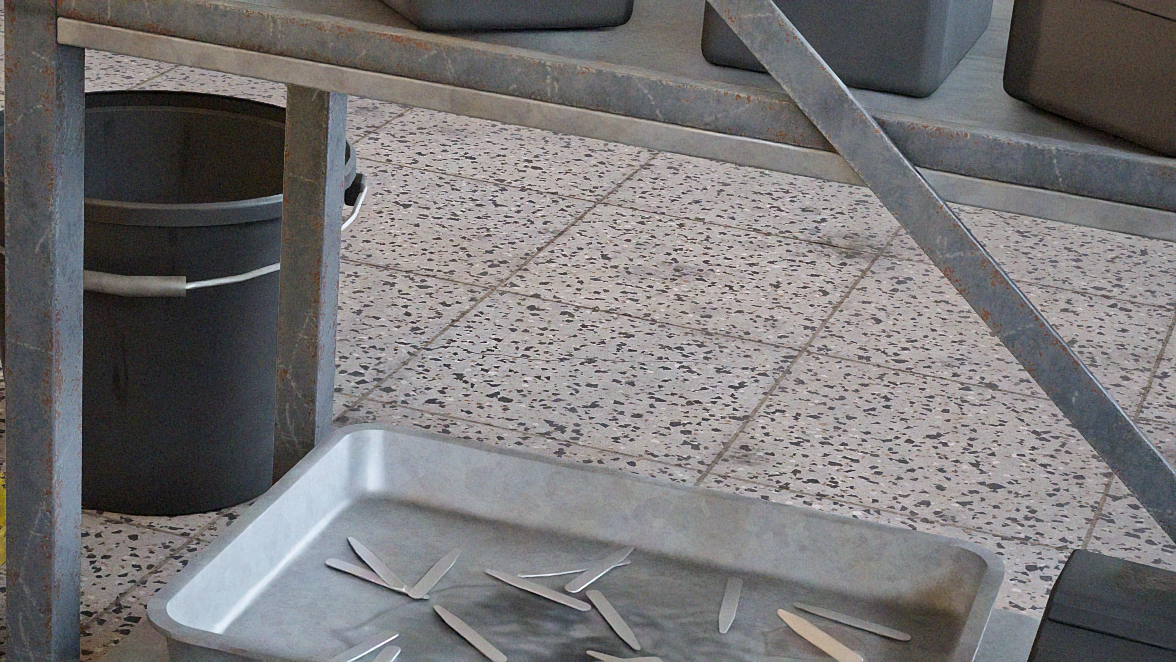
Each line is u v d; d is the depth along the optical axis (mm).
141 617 1716
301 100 1582
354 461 1629
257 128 1989
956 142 1104
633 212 2611
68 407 1327
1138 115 1150
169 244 1751
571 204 2620
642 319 2323
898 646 1499
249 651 1347
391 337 2232
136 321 1779
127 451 1832
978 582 1524
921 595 1549
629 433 2074
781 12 1109
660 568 1571
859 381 2221
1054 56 1188
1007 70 1215
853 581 1560
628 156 2792
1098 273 2545
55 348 1302
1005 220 2684
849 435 2106
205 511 1873
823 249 2548
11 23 1247
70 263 1299
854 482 2018
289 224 1613
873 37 1211
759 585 1560
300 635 1454
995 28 1366
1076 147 1090
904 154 1114
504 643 1464
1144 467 1117
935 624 1529
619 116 1154
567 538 1600
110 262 1757
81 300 1318
